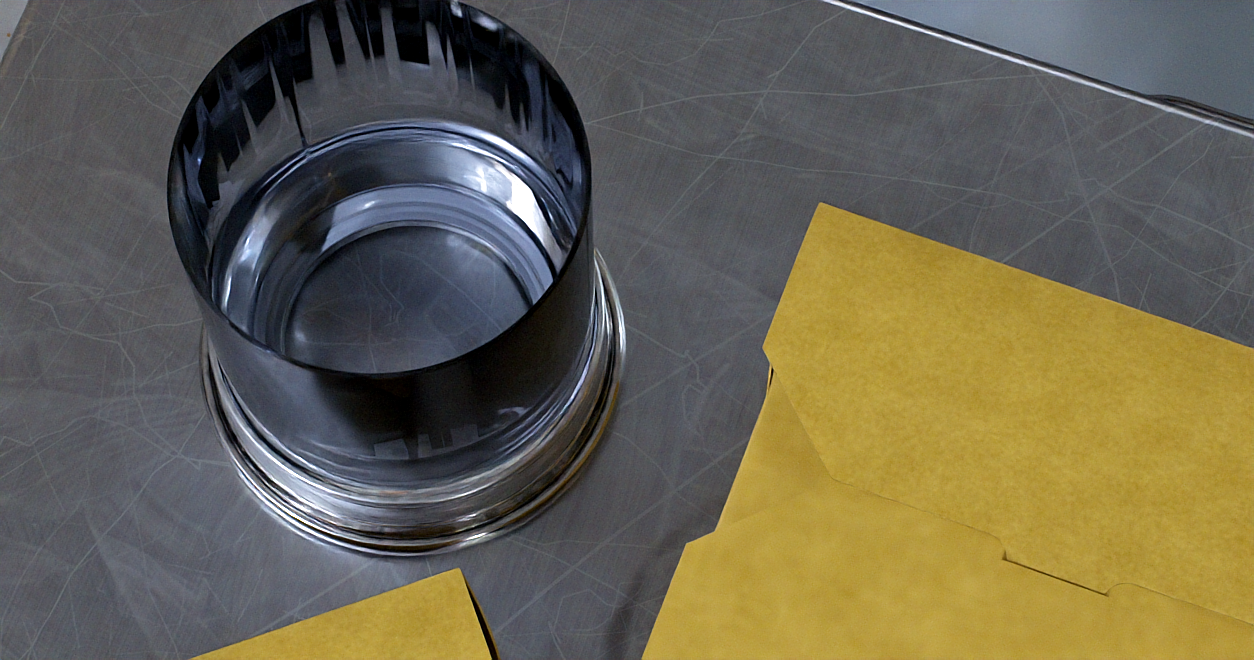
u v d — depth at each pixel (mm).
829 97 730
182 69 735
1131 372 636
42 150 729
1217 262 715
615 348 704
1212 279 714
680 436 703
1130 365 636
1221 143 725
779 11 738
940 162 724
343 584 693
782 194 722
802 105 730
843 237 648
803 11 738
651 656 618
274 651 621
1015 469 628
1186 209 720
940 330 639
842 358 637
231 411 682
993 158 725
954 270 645
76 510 699
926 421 632
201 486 701
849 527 624
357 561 694
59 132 730
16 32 740
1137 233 718
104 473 702
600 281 691
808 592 620
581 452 696
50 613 691
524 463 677
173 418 706
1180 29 1275
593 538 695
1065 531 623
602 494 699
